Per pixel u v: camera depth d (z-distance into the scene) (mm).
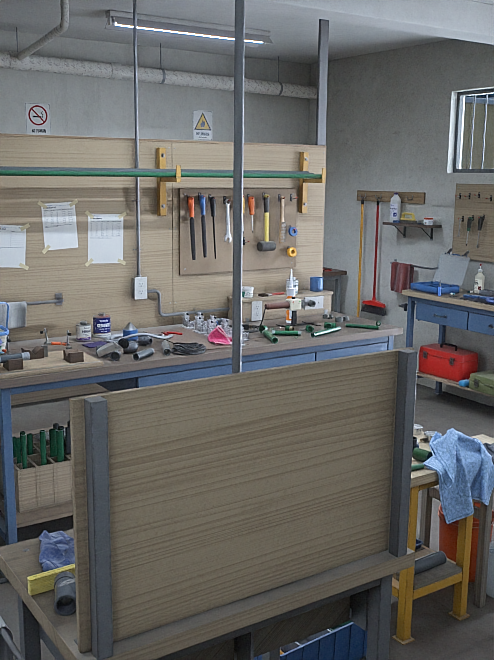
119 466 1374
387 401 1711
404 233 6511
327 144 7223
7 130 5916
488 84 5677
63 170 3685
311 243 4758
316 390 1594
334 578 1676
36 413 5640
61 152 3823
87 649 1400
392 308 6724
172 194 4190
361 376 1656
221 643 1671
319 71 4592
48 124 6075
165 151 4084
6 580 1767
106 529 1345
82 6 4909
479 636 2963
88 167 3910
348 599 1863
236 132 1426
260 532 1576
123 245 4084
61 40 6025
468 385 5666
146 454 1400
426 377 5962
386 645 1844
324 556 1685
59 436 3561
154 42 6226
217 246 4379
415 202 6356
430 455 2901
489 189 5739
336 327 4165
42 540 1782
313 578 1675
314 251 4781
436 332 6330
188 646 1486
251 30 5569
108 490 1335
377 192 6710
